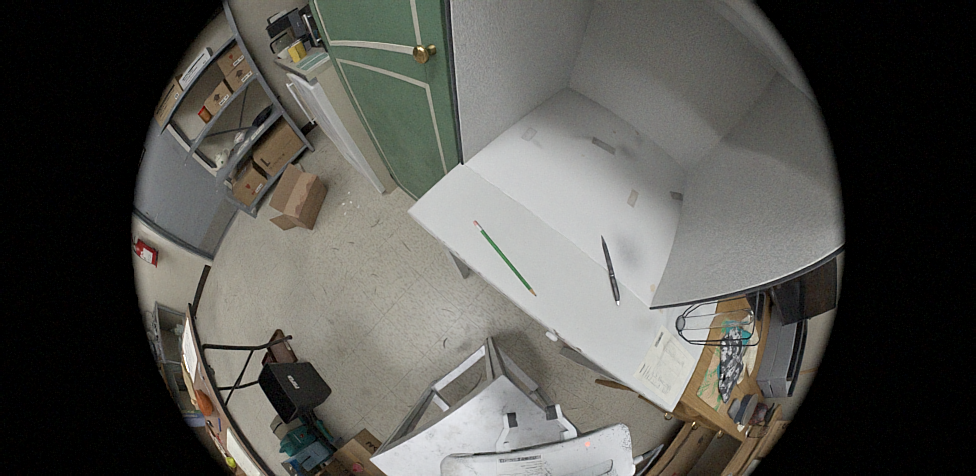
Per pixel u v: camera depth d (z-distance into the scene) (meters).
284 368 0.633
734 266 0.172
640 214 0.413
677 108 0.371
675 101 0.361
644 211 0.416
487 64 0.266
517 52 0.289
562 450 0.131
